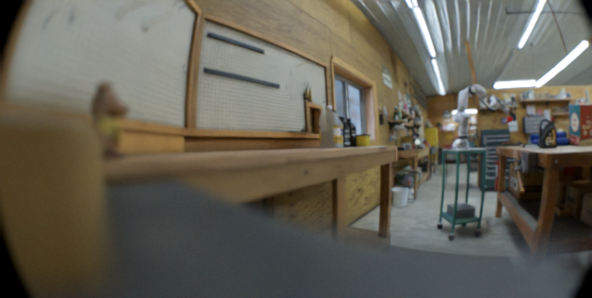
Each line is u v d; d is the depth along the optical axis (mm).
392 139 3803
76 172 58
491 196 2813
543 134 1036
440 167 7523
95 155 111
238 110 1292
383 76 3782
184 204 241
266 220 196
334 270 106
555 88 2212
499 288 55
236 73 1278
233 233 161
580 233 466
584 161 463
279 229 173
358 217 2743
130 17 518
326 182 2147
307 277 100
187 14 917
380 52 3795
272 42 1489
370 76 3235
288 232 166
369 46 3330
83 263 53
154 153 730
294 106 1698
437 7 2731
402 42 4275
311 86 1881
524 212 1157
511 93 3027
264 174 685
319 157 901
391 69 4324
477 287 63
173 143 875
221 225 178
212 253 124
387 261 109
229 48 1230
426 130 7810
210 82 1138
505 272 64
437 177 5400
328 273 103
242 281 95
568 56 2304
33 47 176
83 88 375
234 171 597
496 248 1291
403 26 3575
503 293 51
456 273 80
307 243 144
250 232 165
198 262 110
